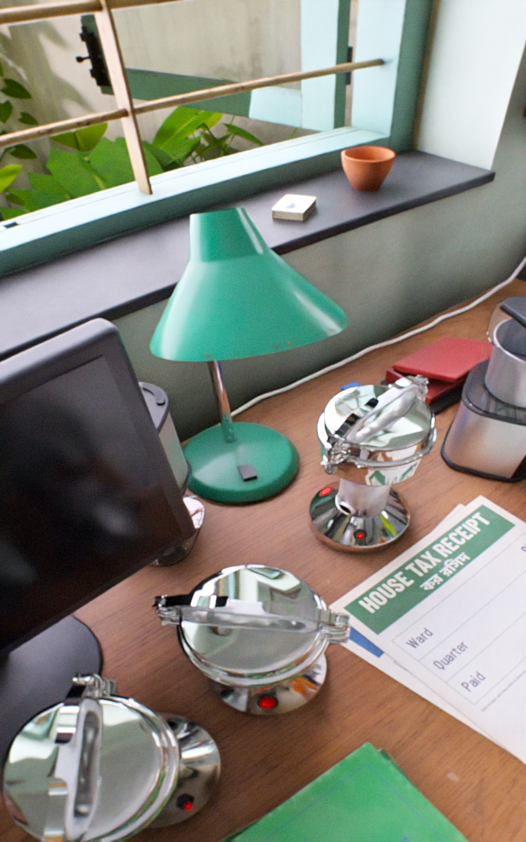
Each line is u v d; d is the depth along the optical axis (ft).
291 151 2.367
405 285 2.697
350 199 2.202
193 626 1.015
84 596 1.368
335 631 1.006
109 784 0.823
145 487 1.224
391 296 2.692
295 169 2.325
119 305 1.716
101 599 1.706
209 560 1.796
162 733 0.925
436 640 1.567
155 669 1.544
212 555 1.808
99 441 1.021
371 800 1.119
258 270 0.967
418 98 2.427
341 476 1.456
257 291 0.958
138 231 2.064
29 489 0.979
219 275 0.963
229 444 2.021
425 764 1.336
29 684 1.475
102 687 0.950
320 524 1.791
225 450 2.001
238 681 0.990
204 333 0.962
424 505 1.914
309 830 1.084
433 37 2.184
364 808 1.109
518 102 2.192
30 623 1.282
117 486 1.152
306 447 2.119
